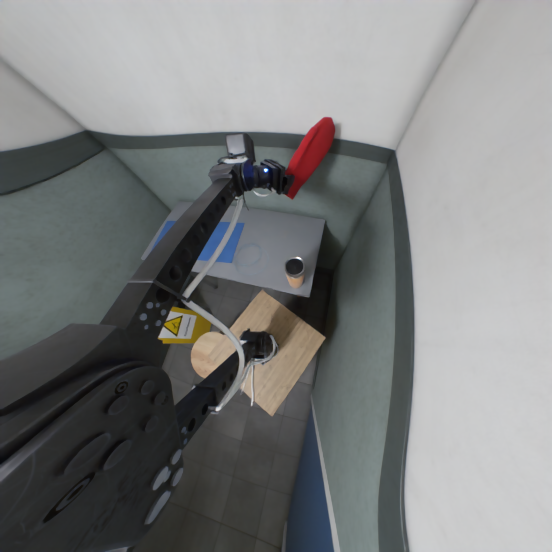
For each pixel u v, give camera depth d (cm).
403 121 34.8
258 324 61.7
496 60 16.2
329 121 34.6
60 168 49.6
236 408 109.4
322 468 45.8
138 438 7.3
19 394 5.4
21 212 46.1
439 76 24.9
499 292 11.8
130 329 9.1
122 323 9.0
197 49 30.2
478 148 15.4
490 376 11.1
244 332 44.2
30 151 46.0
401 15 23.3
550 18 13.6
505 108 13.7
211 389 19.4
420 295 23.6
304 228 79.6
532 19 14.7
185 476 90.7
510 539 9.3
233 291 143.6
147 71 35.1
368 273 50.4
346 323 64.0
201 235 17.4
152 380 8.5
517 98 13.2
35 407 5.2
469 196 16.2
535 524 8.6
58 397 5.4
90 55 36.5
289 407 110.2
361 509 21.8
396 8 23.0
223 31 27.7
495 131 14.0
